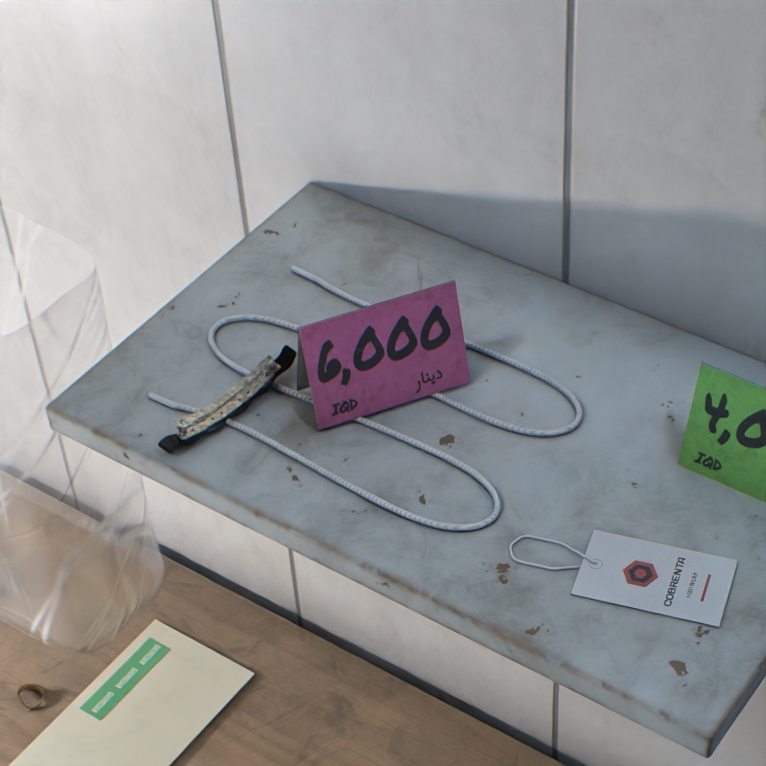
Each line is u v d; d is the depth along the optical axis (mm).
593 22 868
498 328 967
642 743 1234
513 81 922
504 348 955
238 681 1340
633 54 866
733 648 812
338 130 1021
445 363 922
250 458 903
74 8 1088
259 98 1042
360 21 957
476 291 988
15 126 1201
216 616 1388
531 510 873
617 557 849
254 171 1087
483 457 899
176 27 1045
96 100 1132
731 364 942
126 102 1116
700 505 873
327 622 1377
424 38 938
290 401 931
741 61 833
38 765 1292
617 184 925
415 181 1011
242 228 1129
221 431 917
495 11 899
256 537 1358
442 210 1013
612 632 820
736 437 868
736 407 861
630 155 908
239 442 911
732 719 798
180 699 1329
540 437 908
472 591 839
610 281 972
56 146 1189
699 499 876
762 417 856
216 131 1084
